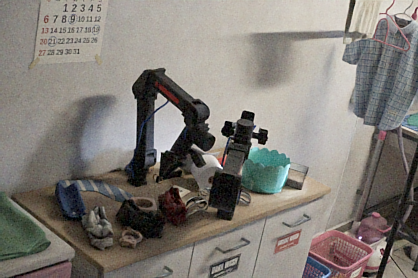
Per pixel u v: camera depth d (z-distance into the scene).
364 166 4.232
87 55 2.317
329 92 3.584
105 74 2.411
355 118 3.906
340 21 3.406
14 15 2.050
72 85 2.321
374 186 4.459
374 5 2.961
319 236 3.805
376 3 2.987
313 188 2.803
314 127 3.605
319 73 3.442
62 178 2.446
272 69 3.134
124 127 2.580
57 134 2.353
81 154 2.470
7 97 2.144
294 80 3.300
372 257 3.879
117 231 2.186
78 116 2.393
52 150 2.363
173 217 2.298
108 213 2.288
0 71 2.089
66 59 2.258
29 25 2.103
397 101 3.310
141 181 2.521
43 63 2.195
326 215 4.099
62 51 2.233
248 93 3.069
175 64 2.654
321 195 2.799
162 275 2.167
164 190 2.534
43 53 2.181
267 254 2.690
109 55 2.392
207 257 2.386
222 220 2.392
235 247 2.423
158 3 2.467
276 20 3.018
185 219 2.311
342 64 3.576
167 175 2.362
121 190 2.459
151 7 2.450
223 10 2.738
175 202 2.384
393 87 3.343
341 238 3.895
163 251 2.158
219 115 2.975
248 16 2.867
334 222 4.218
